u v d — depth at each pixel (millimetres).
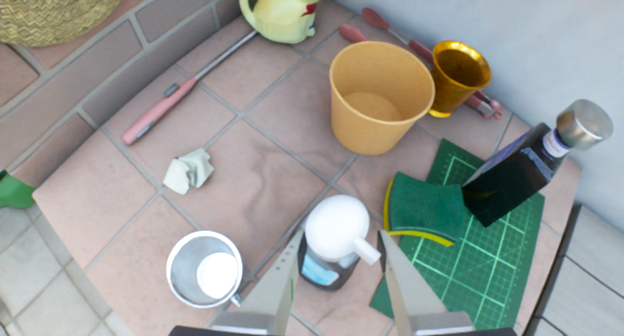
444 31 418
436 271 325
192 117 401
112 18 313
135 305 303
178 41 426
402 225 319
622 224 409
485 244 338
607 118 202
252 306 120
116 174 365
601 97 316
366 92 415
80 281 1085
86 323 1020
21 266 1090
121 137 372
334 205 181
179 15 394
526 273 323
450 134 403
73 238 328
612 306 363
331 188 367
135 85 411
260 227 345
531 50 342
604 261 390
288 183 367
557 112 372
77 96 338
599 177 386
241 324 103
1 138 282
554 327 356
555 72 337
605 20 266
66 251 1131
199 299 267
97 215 342
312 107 412
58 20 253
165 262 324
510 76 392
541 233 347
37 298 1042
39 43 251
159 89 420
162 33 391
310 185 367
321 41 465
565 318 356
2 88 256
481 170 332
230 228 343
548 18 300
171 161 375
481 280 321
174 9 380
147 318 298
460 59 371
